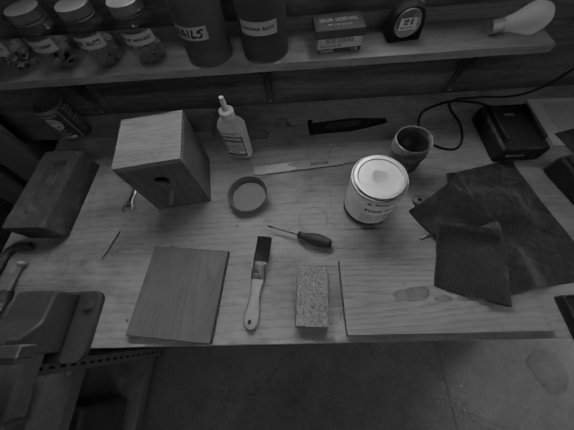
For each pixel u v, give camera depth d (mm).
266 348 1250
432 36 534
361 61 524
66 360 461
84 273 549
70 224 596
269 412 1134
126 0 456
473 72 682
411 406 1114
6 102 737
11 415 399
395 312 461
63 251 576
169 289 509
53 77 549
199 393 1182
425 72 679
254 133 706
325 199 597
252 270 515
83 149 717
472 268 476
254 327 470
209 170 647
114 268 550
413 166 573
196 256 537
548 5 470
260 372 1206
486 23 543
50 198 568
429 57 519
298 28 563
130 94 721
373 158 488
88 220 610
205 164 620
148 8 532
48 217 546
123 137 495
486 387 1128
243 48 532
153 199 568
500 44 508
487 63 660
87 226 602
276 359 1226
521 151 577
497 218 533
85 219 611
